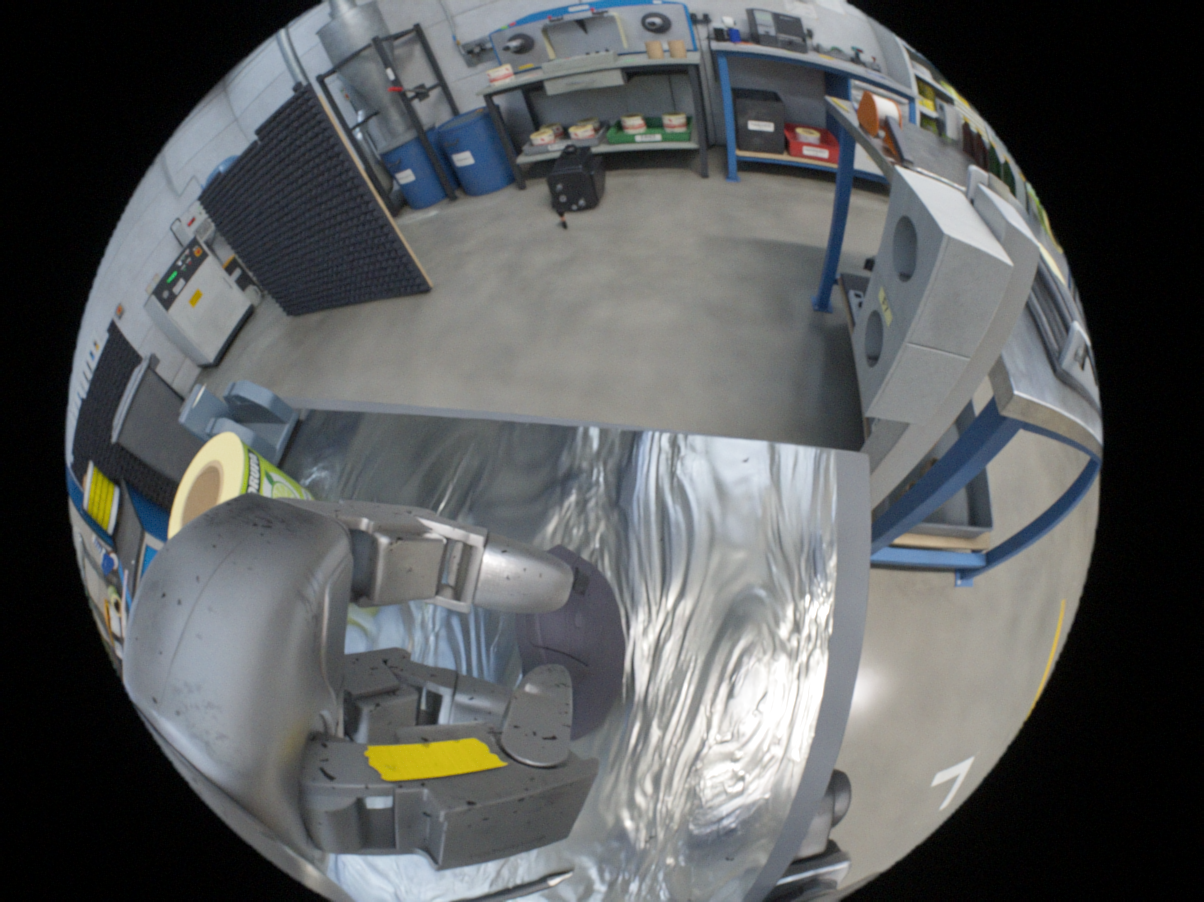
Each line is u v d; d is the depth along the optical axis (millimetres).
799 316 1360
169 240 1873
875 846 418
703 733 191
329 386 1824
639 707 208
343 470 351
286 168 1227
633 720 205
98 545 668
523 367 1529
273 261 1876
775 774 166
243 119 1921
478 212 2345
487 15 1480
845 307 1129
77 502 511
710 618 225
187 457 1498
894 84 848
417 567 106
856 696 755
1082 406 160
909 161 409
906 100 911
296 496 308
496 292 1813
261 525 61
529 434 318
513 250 1972
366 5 927
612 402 1358
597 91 2058
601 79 1554
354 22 1035
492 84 1659
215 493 277
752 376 1284
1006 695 486
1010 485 830
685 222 1785
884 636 807
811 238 1566
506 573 122
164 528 1158
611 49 1575
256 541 55
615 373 1414
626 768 190
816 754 165
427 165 2370
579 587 208
